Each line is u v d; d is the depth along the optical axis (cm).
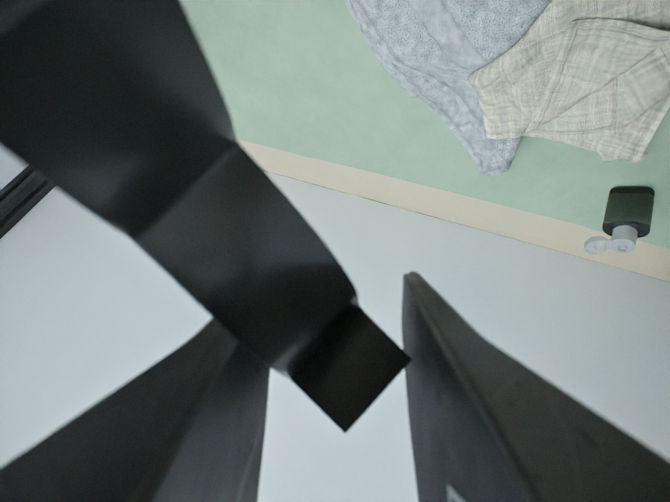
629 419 49.1
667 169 46.2
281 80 60.1
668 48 36.1
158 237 5.3
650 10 34.8
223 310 5.6
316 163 70.8
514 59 39.3
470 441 5.1
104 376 59.5
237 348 6.4
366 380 7.7
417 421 7.7
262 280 5.8
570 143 47.8
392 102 55.1
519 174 55.1
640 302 56.7
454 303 59.7
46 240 75.0
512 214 60.9
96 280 68.9
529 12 36.9
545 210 57.7
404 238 66.7
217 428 5.5
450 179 60.8
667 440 47.5
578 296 58.2
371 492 48.0
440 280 61.9
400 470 48.9
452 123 53.0
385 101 55.5
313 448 51.3
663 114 41.3
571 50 38.4
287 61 57.2
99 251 72.2
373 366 7.8
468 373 5.5
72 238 74.6
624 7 34.9
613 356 53.3
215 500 5.5
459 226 66.8
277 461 50.9
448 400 5.9
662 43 35.1
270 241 5.7
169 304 64.8
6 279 71.1
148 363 59.8
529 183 55.5
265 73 60.6
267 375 8.6
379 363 7.8
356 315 7.8
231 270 5.6
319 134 65.2
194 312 63.6
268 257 5.7
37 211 79.4
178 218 5.3
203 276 5.4
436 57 43.6
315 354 7.5
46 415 57.2
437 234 66.4
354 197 72.5
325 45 53.0
